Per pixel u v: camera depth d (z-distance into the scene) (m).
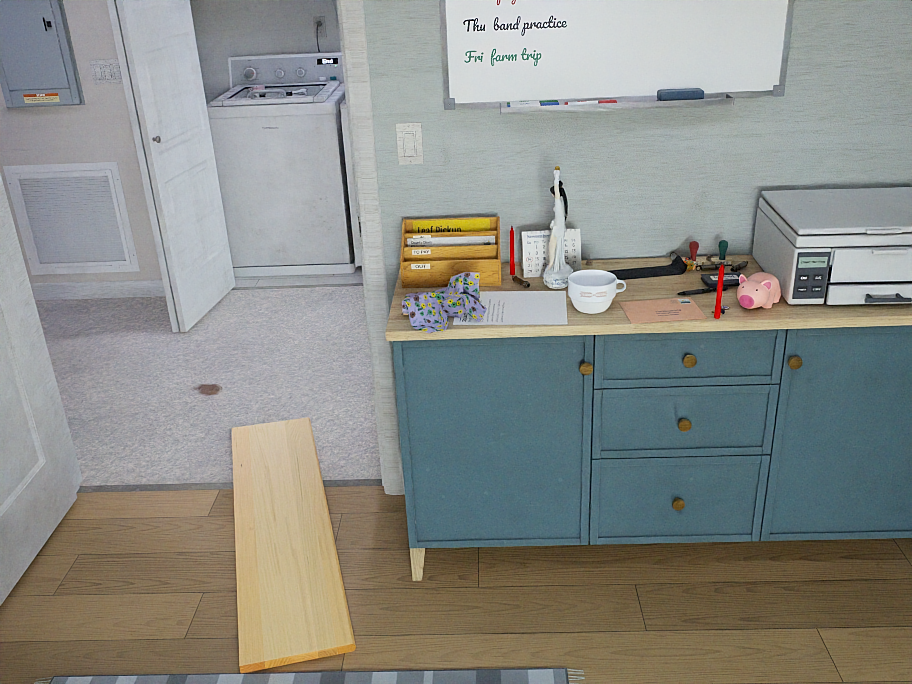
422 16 2.243
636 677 2.119
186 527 2.748
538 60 2.271
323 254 4.775
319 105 4.434
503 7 2.218
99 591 2.490
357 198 2.452
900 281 2.087
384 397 2.706
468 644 2.242
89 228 4.481
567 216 2.461
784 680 2.091
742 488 2.298
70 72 4.107
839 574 2.420
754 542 2.561
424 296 2.137
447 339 2.124
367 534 2.676
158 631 2.334
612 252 2.504
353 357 3.820
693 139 2.362
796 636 2.218
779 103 2.316
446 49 2.261
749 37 2.236
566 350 2.138
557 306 2.193
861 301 2.100
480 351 2.144
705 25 2.226
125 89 3.638
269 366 3.774
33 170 4.336
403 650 2.233
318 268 4.779
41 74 4.112
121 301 4.555
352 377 3.645
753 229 2.465
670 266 2.412
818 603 2.321
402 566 2.532
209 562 2.587
